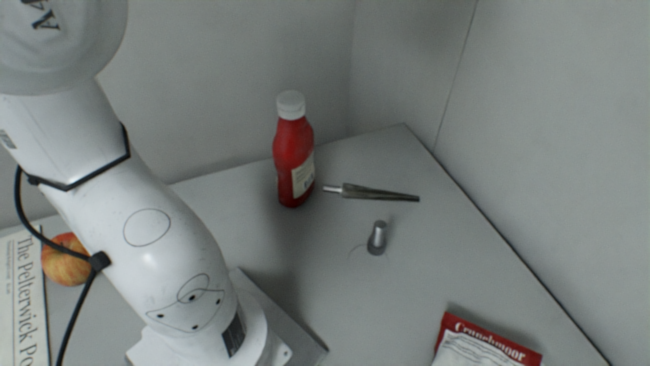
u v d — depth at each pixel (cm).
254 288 53.4
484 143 64.3
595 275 50.6
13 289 53.5
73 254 25.3
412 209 65.6
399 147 76.4
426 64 73.5
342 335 50.7
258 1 84.7
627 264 45.7
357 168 72.1
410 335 50.8
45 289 54.2
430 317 52.5
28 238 59.4
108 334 50.0
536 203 57.0
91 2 13.1
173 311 27.3
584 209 49.4
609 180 45.0
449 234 62.1
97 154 29.5
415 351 49.4
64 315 51.6
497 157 62.2
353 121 117.9
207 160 111.5
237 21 86.0
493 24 55.0
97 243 26.5
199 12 81.4
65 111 26.5
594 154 45.9
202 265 26.9
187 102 95.6
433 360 45.6
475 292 55.2
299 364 46.6
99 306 52.7
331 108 116.0
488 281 56.4
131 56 82.3
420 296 54.6
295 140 54.9
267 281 55.8
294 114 52.3
